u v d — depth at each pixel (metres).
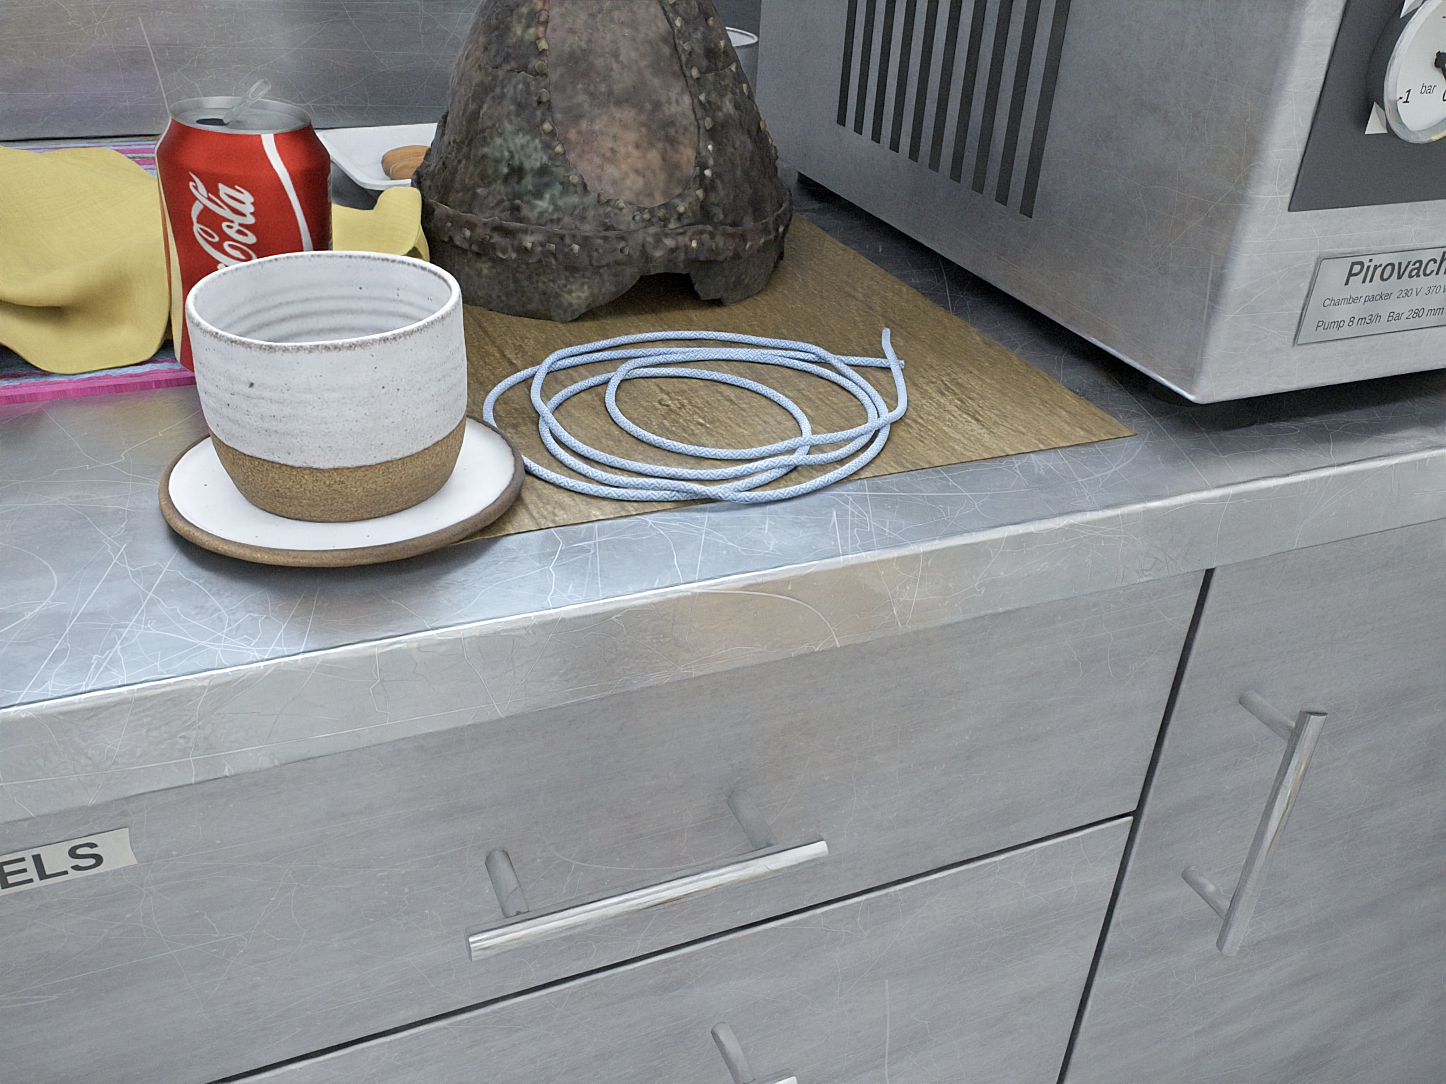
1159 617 0.570
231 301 0.445
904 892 0.596
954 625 0.518
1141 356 0.566
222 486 0.452
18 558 0.420
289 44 0.906
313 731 0.394
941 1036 0.672
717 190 0.636
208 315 0.432
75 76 0.863
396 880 0.466
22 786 0.364
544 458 0.501
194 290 0.422
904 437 0.536
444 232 0.631
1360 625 0.638
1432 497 0.572
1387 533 0.608
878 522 0.473
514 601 0.413
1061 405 0.574
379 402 0.410
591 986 0.539
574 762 0.472
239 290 0.448
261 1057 0.483
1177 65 0.519
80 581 0.410
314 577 0.419
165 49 0.877
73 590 0.405
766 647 0.454
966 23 0.646
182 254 0.498
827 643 0.465
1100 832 0.637
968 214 0.671
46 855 0.402
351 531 0.430
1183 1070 0.811
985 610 0.490
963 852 0.599
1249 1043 0.830
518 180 0.609
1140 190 0.550
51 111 0.868
